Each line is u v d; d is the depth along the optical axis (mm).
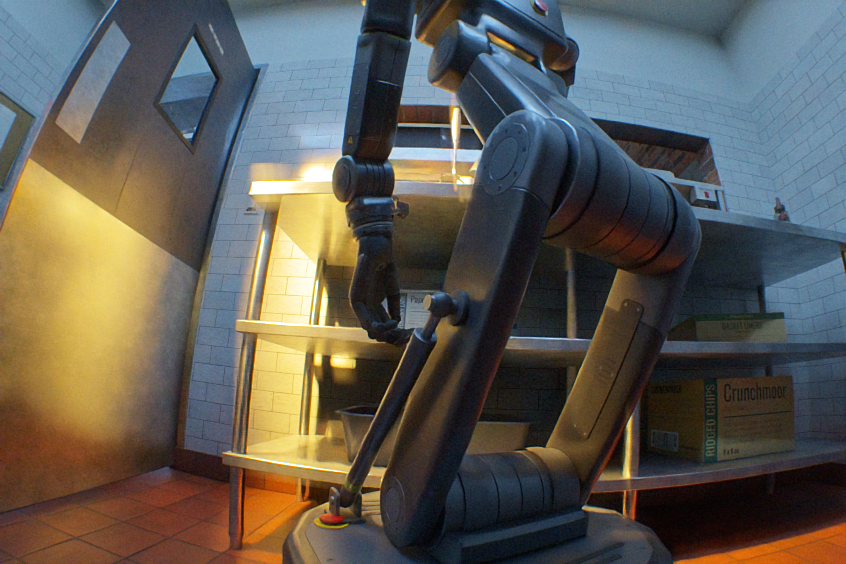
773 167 1593
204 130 1399
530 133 300
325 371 1413
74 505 726
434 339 362
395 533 387
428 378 385
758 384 918
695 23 1825
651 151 3505
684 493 1246
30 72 1355
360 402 1383
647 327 441
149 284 1165
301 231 1175
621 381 460
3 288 574
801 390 1330
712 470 767
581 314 1448
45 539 525
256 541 829
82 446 817
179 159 1258
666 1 1732
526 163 298
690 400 963
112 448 950
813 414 1281
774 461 762
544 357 1013
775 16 1371
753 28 1557
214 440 1347
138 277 1098
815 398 1284
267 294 1492
